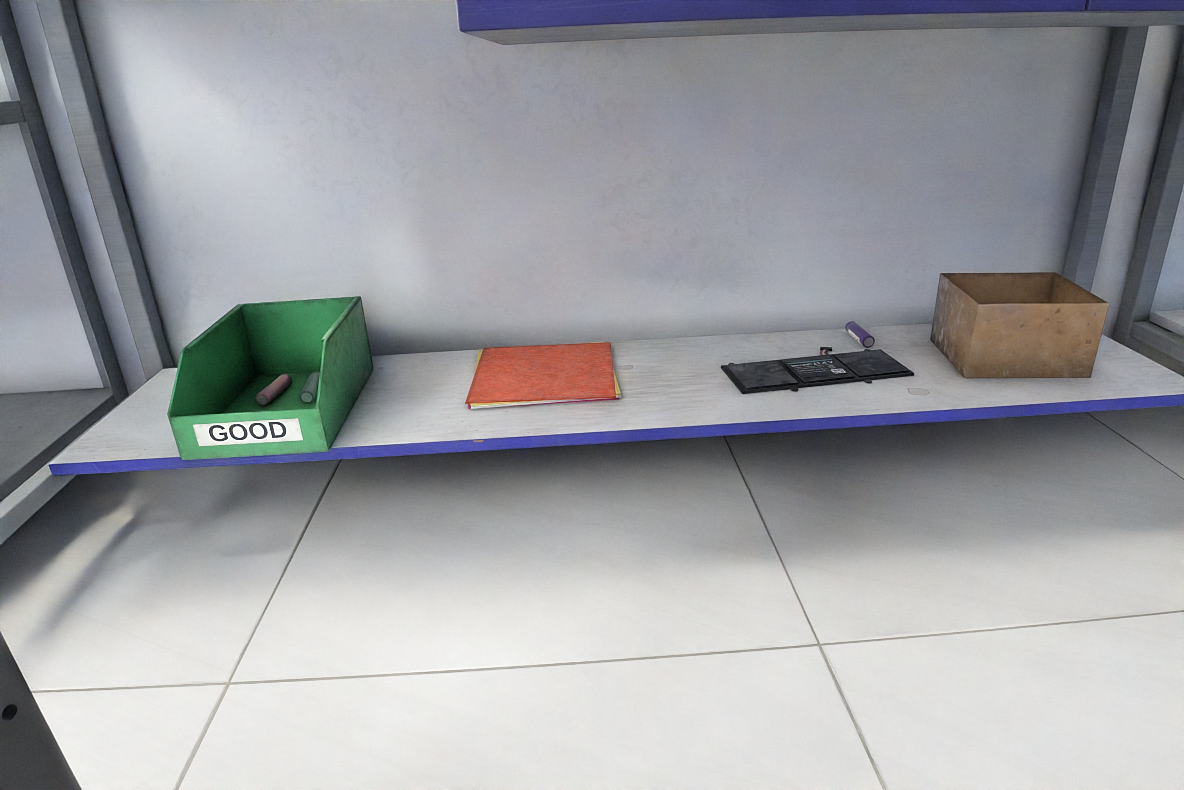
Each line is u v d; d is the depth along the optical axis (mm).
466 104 1001
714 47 985
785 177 1062
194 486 1084
